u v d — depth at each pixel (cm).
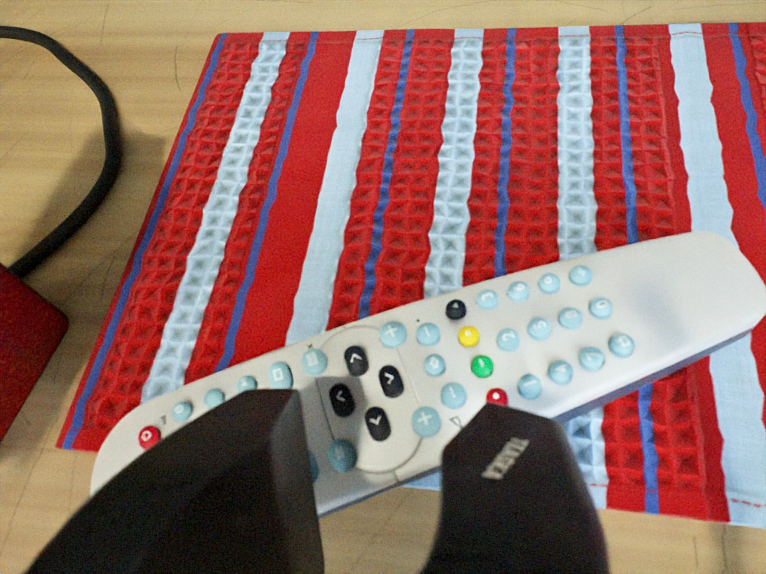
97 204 27.3
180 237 25.7
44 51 33.6
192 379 22.4
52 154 29.6
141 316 24.0
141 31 33.5
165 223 26.2
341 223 25.1
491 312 19.6
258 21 32.8
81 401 22.5
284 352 20.1
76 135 30.1
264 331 23.1
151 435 19.2
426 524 19.4
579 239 23.4
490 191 25.0
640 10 29.8
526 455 11.4
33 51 33.8
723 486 18.6
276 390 14.3
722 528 18.4
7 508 21.2
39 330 22.9
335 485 17.8
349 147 27.1
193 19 33.5
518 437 12.0
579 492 10.3
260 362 20.1
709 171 24.3
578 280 19.7
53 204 28.0
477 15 31.0
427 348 19.2
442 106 27.7
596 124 26.2
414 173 26.0
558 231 23.7
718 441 19.2
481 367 18.3
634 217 23.7
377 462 17.9
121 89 31.4
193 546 10.5
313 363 19.2
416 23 31.2
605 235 23.4
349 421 18.4
